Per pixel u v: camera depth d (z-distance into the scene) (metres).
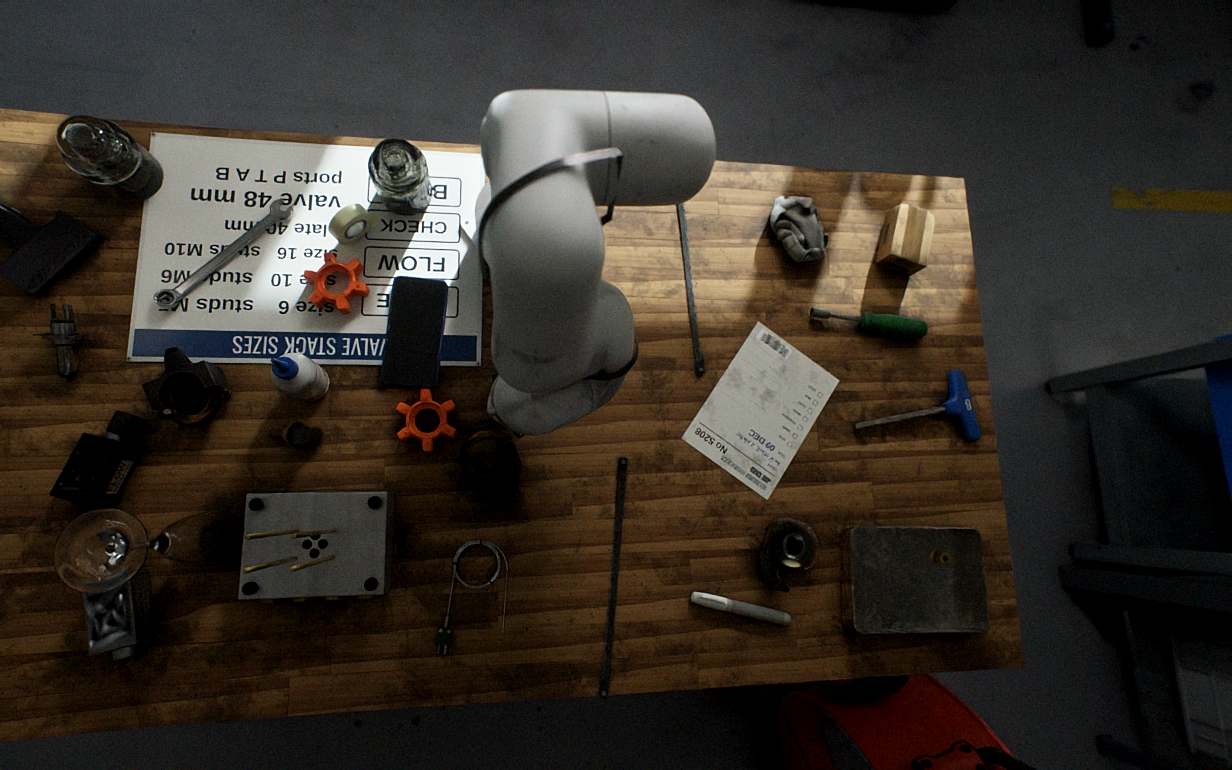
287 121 1.730
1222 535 1.739
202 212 0.810
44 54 1.661
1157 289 2.083
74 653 0.709
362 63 1.792
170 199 0.807
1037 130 2.120
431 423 0.811
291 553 0.719
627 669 0.797
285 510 0.725
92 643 0.679
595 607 0.804
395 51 1.814
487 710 1.554
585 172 0.417
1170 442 1.766
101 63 1.679
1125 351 2.023
